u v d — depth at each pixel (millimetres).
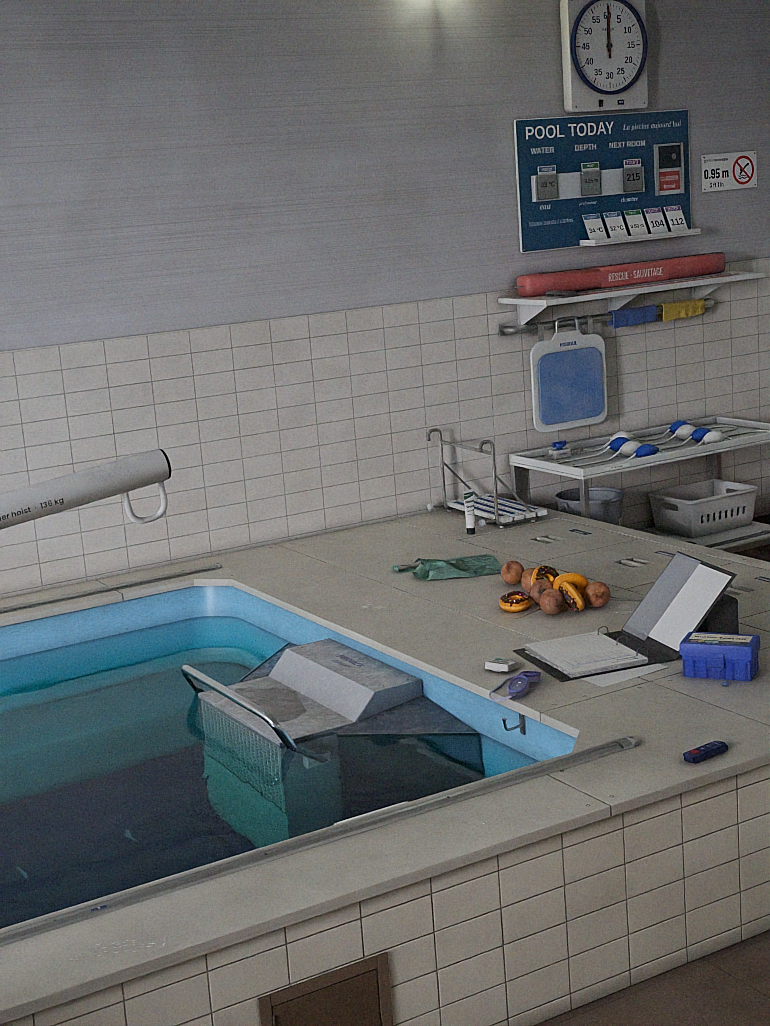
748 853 3355
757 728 3467
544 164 5955
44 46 4926
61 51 4956
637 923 3217
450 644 4245
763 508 6827
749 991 3186
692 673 3829
